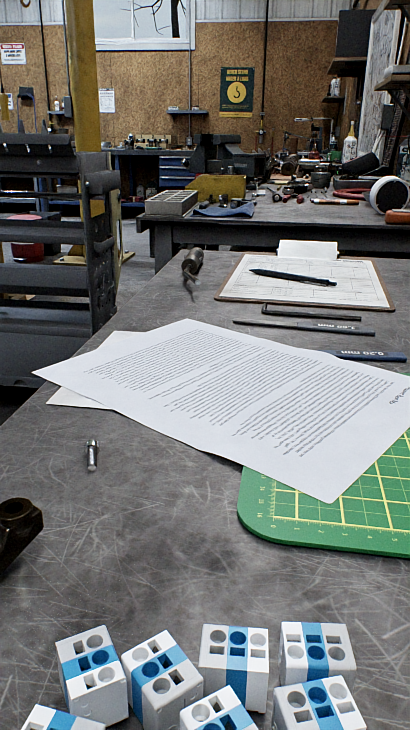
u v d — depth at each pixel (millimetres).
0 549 259
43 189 6219
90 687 194
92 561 277
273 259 928
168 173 7194
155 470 352
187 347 551
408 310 684
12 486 335
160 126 7675
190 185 1744
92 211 4883
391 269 893
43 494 328
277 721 188
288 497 321
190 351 540
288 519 303
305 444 375
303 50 7053
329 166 2698
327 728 175
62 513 311
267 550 286
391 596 258
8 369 2261
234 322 632
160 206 1417
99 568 272
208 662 197
